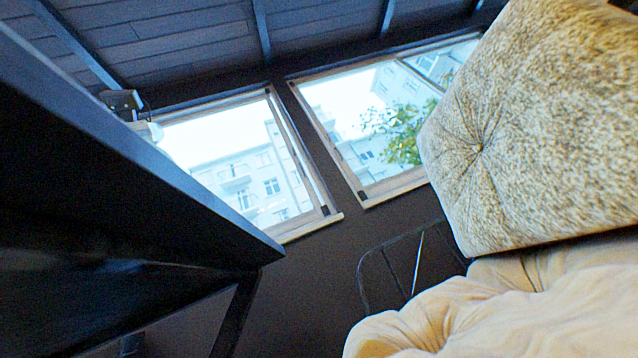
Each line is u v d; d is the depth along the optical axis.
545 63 0.315
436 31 2.242
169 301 0.487
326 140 1.433
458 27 2.273
